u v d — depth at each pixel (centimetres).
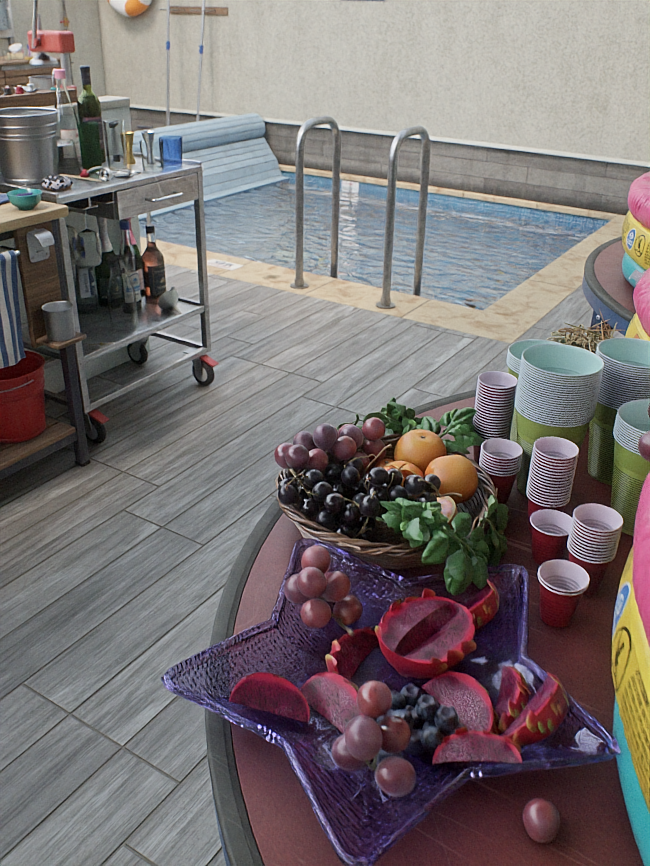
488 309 385.0
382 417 108.4
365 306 384.8
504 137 587.3
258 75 677.5
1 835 139.4
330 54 634.8
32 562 207.7
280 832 61.3
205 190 624.6
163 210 581.9
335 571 79.3
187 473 248.1
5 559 208.4
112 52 751.8
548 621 82.2
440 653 72.3
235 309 377.4
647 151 538.8
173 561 209.6
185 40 702.7
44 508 229.5
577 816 62.9
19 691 169.1
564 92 552.4
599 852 60.2
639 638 59.9
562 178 579.3
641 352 104.9
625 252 189.1
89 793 147.7
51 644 181.7
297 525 91.7
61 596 196.4
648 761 53.2
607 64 530.7
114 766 153.2
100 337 264.6
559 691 67.2
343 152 666.5
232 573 88.8
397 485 91.2
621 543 95.3
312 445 97.7
